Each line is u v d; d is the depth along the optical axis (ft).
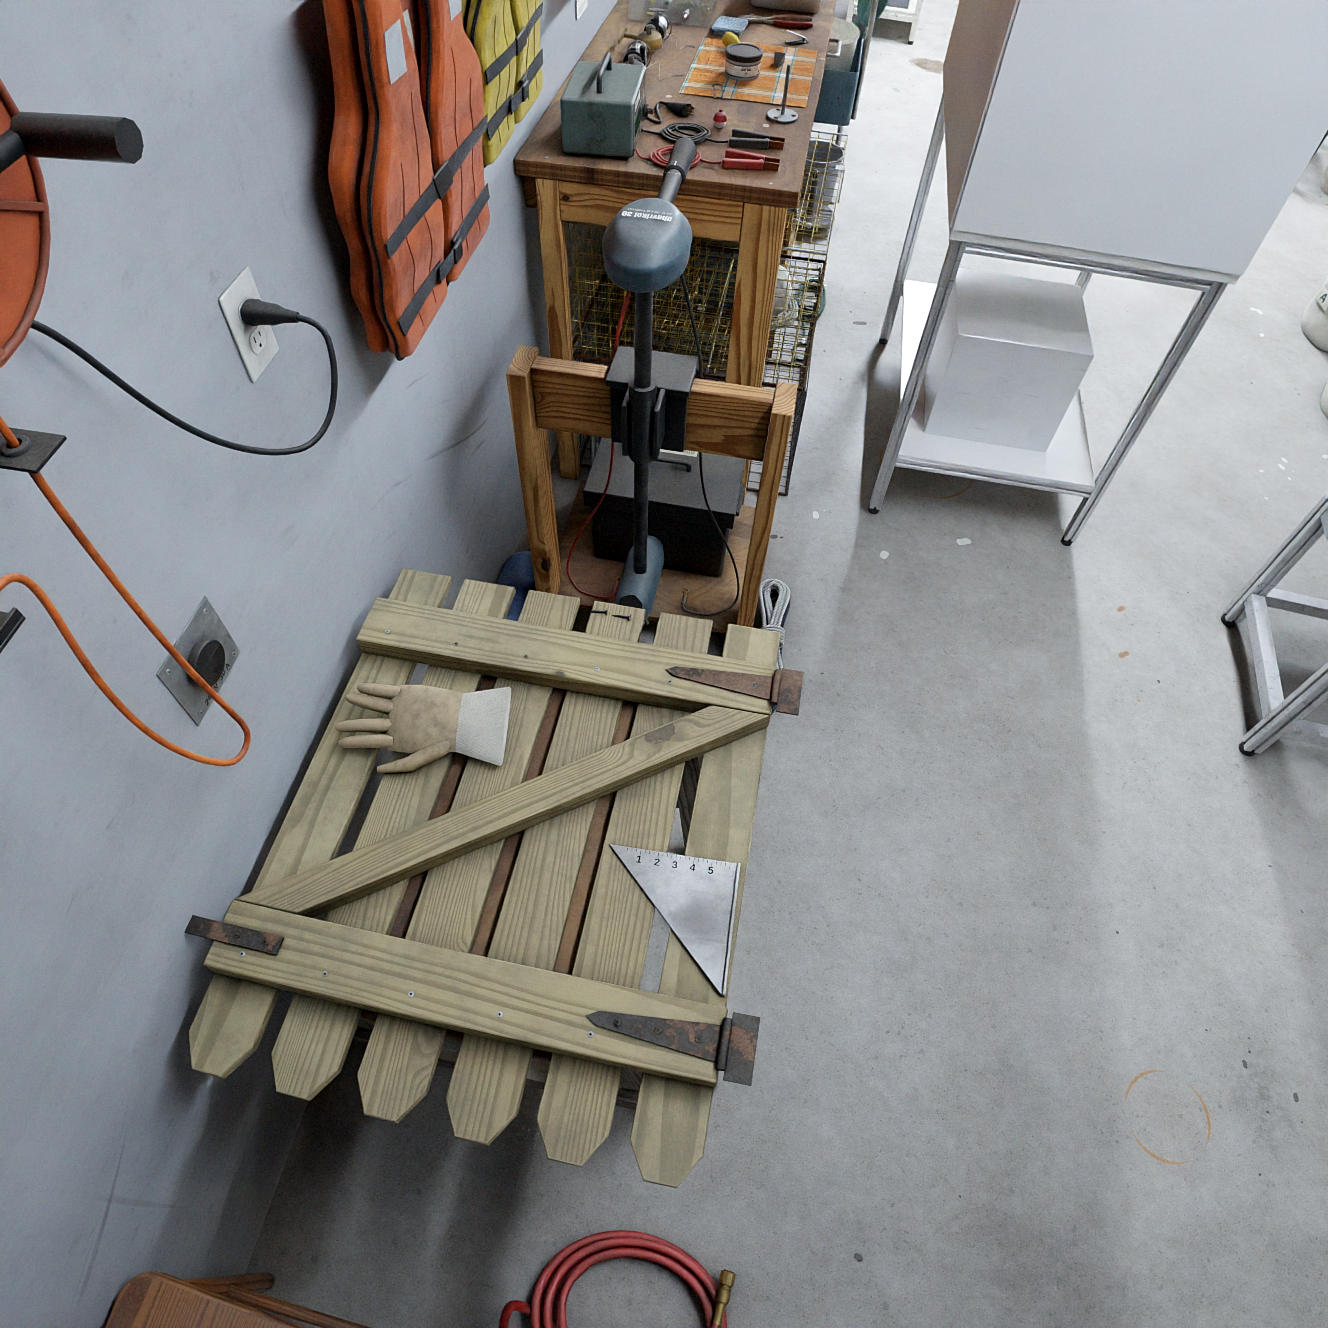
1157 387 6.350
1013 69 4.824
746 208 5.720
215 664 3.386
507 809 3.920
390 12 3.076
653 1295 4.595
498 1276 4.627
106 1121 3.190
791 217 7.965
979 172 5.335
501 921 3.747
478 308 5.661
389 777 4.126
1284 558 6.605
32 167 1.765
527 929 3.730
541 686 4.439
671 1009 3.436
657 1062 3.322
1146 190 5.203
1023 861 6.089
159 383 2.842
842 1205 4.863
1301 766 6.570
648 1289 4.611
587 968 3.642
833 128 12.527
